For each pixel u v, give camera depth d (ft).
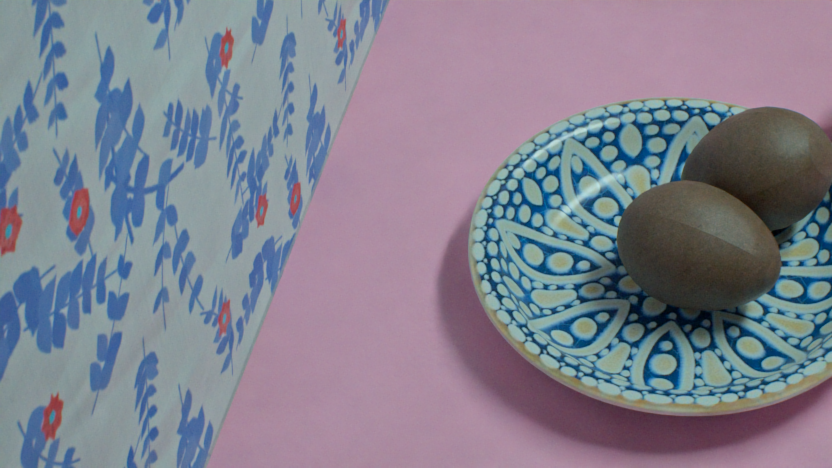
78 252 2.049
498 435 2.674
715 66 3.196
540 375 2.746
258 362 2.787
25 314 1.929
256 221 2.722
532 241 2.891
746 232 2.671
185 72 2.312
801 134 2.749
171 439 2.478
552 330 2.768
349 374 2.764
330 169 3.064
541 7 3.324
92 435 2.179
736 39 3.242
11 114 1.821
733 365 2.721
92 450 2.186
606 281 2.844
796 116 2.779
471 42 3.267
